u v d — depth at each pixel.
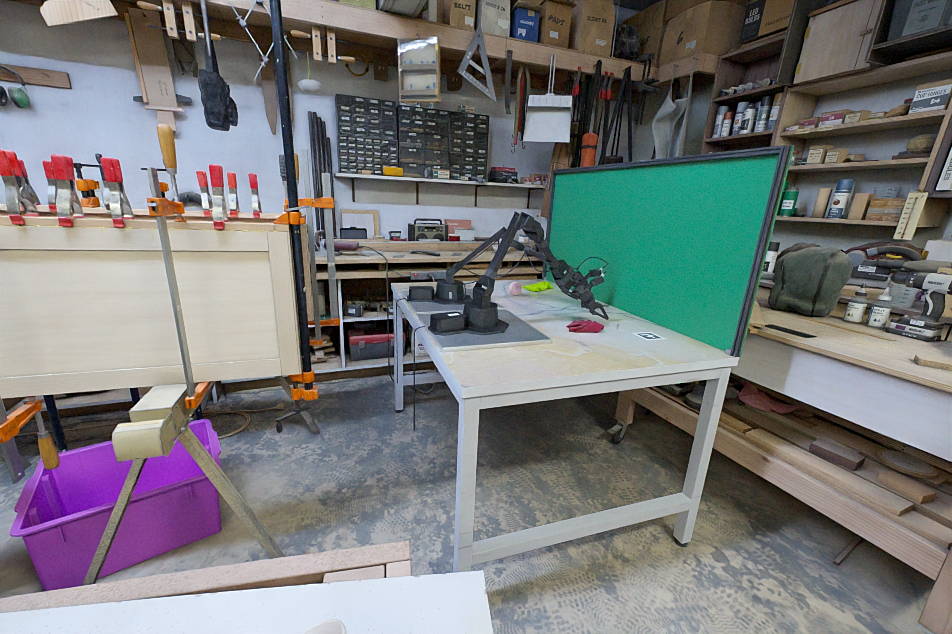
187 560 1.447
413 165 3.004
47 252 1.033
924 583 1.496
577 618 1.300
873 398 1.254
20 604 0.555
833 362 1.336
